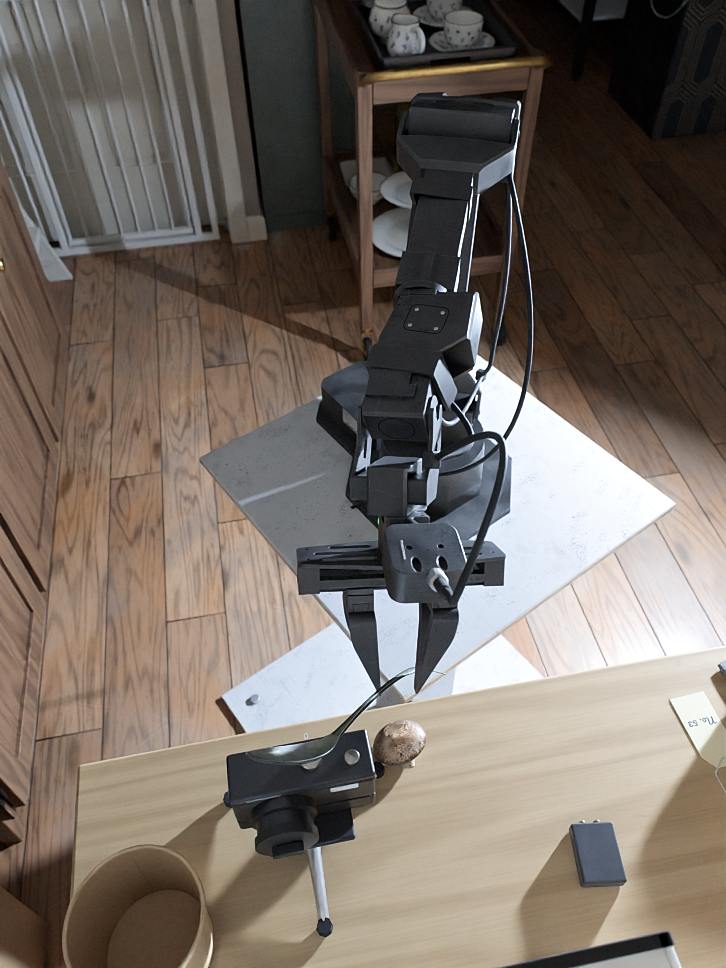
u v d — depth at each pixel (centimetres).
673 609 171.0
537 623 169.1
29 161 247.0
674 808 69.6
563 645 165.6
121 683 161.1
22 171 249.4
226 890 65.7
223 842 68.1
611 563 179.1
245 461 102.9
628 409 212.0
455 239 62.2
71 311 243.2
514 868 66.5
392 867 66.6
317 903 63.7
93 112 240.4
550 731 74.2
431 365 54.7
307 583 55.8
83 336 235.2
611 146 308.1
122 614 171.8
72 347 231.9
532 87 177.1
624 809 69.6
